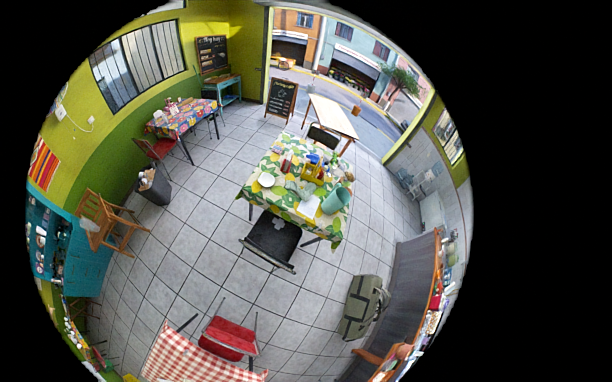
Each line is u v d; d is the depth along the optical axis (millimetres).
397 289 997
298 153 1067
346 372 662
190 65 1280
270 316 1228
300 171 993
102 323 862
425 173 1156
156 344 503
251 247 703
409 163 1512
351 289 1225
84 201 752
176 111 1364
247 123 2356
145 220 1621
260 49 1388
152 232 1561
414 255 932
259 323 1197
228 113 2526
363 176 1948
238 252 1498
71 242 612
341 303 1230
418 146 1036
